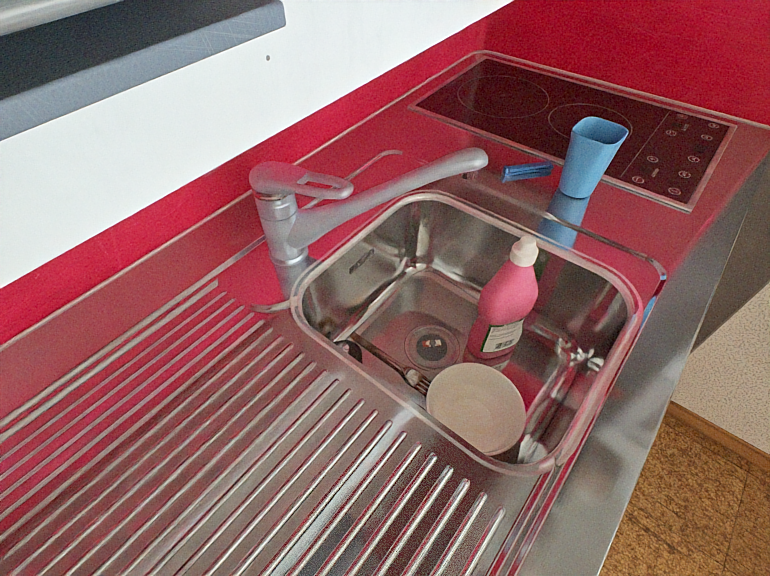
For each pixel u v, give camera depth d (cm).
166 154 17.6
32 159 14.1
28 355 47.9
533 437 55.0
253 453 41.1
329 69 22.3
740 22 69.4
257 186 47.3
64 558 35.8
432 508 37.6
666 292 51.5
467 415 56.7
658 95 82.8
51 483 39.8
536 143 72.7
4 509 38.4
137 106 15.8
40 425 43.5
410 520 37.0
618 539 111.9
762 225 85.5
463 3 28.9
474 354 63.8
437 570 34.5
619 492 37.2
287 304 52.7
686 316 49.1
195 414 43.8
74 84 8.6
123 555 35.9
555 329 65.2
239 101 19.1
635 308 50.7
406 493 38.3
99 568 35.1
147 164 17.2
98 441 42.3
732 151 70.4
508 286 52.3
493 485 38.7
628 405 42.3
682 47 76.0
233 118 19.3
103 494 38.9
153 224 56.3
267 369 47.0
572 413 45.2
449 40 89.3
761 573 106.3
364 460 40.5
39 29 10.3
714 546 110.3
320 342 49.2
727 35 71.3
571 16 84.2
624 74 84.3
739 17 69.1
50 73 8.6
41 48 9.5
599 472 38.3
